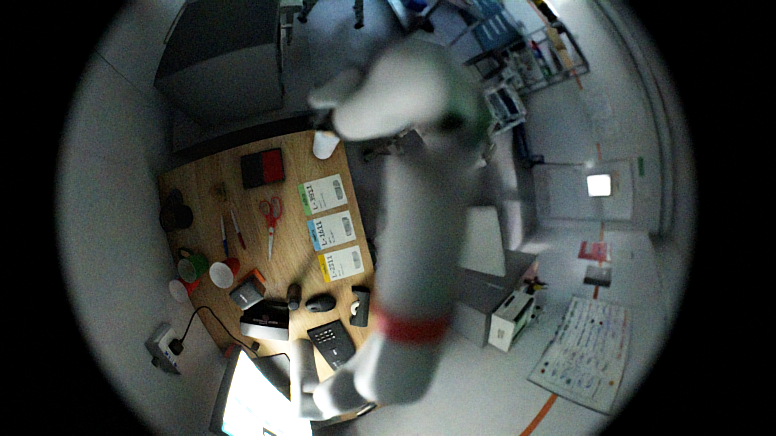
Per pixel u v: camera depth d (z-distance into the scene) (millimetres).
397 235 119
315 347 542
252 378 290
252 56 255
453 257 112
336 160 594
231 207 458
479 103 110
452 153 116
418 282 112
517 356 773
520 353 783
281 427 210
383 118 133
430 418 558
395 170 119
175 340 176
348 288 603
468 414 497
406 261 115
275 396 321
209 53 188
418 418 580
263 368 437
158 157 330
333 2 1255
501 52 2129
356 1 1007
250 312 434
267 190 507
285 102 546
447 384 805
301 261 545
